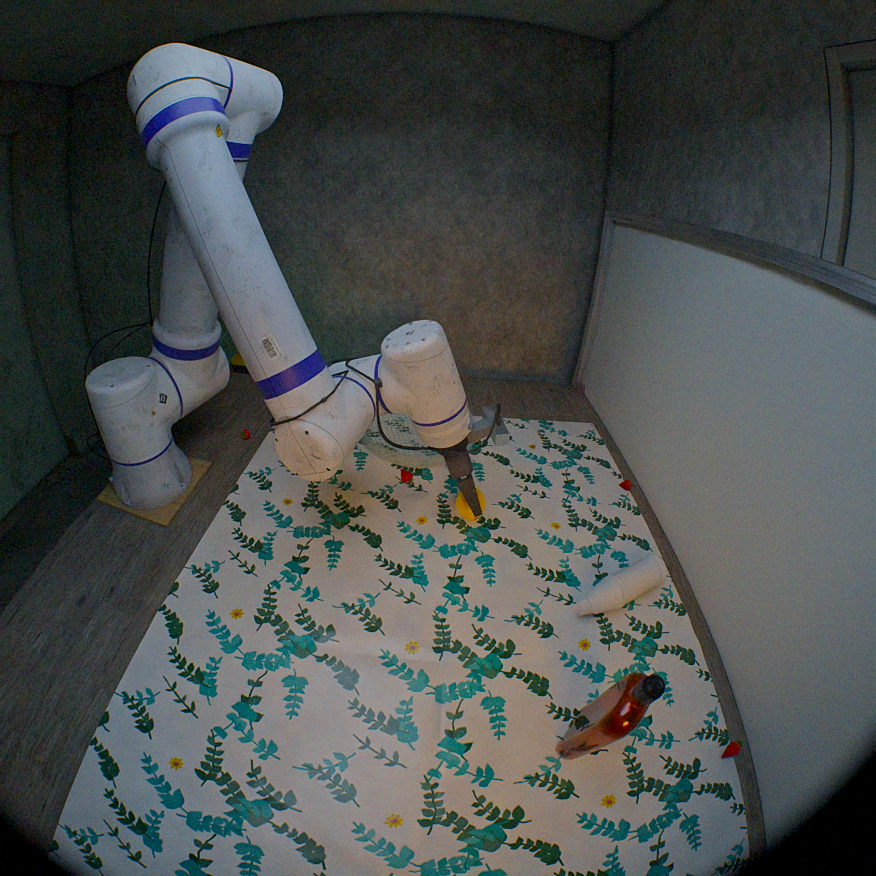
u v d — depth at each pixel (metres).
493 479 0.859
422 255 1.619
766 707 0.198
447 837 0.186
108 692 0.287
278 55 1.300
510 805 0.225
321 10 1.155
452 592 0.575
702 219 0.784
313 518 0.718
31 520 1.313
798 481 0.333
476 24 1.192
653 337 0.842
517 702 0.378
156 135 0.367
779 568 0.318
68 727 0.197
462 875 0.126
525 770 0.273
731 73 0.532
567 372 1.766
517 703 0.377
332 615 0.519
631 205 1.199
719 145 0.660
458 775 0.277
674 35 0.712
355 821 0.208
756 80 0.455
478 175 1.463
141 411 0.611
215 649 0.421
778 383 0.411
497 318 1.697
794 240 0.461
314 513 0.731
